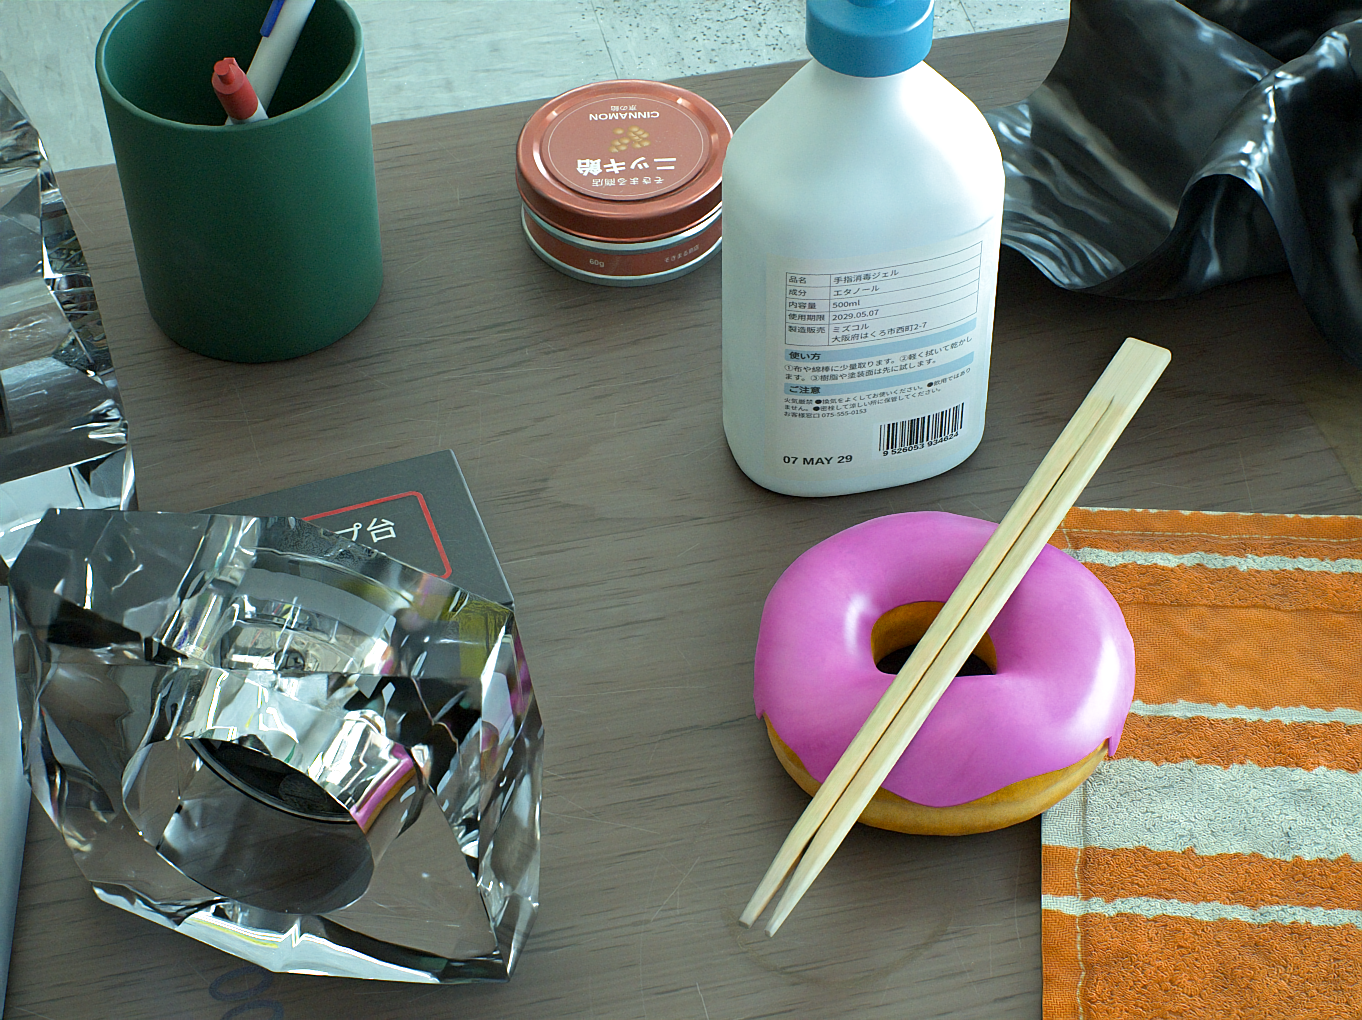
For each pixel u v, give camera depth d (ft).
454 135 3.342
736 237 2.750
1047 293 3.151
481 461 2.990
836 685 2.627
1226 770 2.691
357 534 2.850
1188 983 2.534
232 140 2.871
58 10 8.400
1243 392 3.044
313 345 3.091
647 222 3.102
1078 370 3.069
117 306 3.154
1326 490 2.948
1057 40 3.447
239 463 2.992
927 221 2.707
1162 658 2.784
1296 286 3.153
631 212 3.098
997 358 3.083
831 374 2.814
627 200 3.116
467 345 3.106
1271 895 2.596
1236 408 3.028
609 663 2.804
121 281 3.181
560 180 3.136
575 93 3.234
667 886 2.626
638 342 3.106
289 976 2.565
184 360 3.096
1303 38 3.301
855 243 2.703
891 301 2.761
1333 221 3.052
